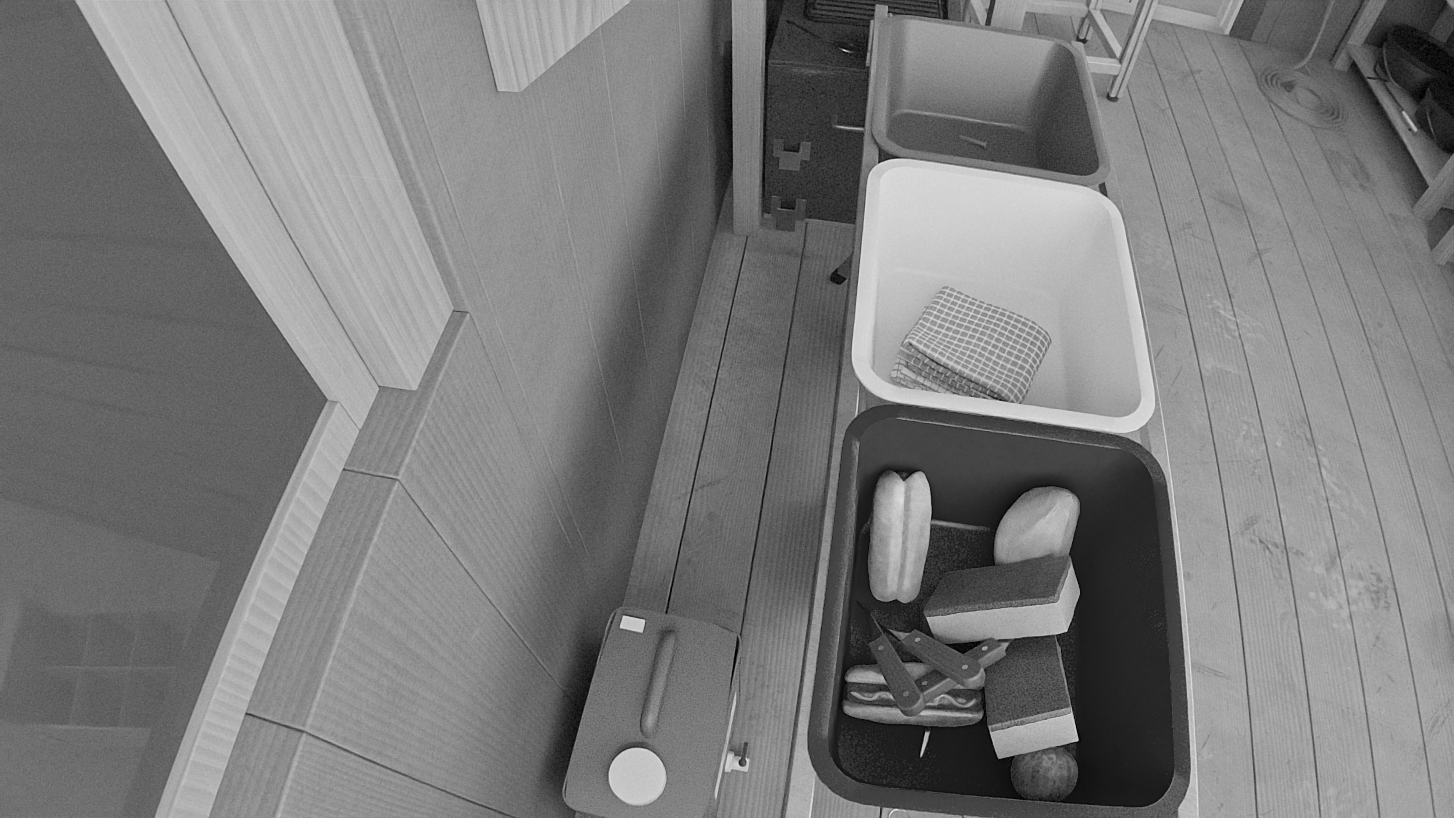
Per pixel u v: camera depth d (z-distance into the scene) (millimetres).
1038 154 1334
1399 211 2093
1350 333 1806
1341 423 1651
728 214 1992
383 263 523
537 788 996
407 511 577
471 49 564
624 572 1411
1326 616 1393
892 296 1148
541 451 879
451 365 624
